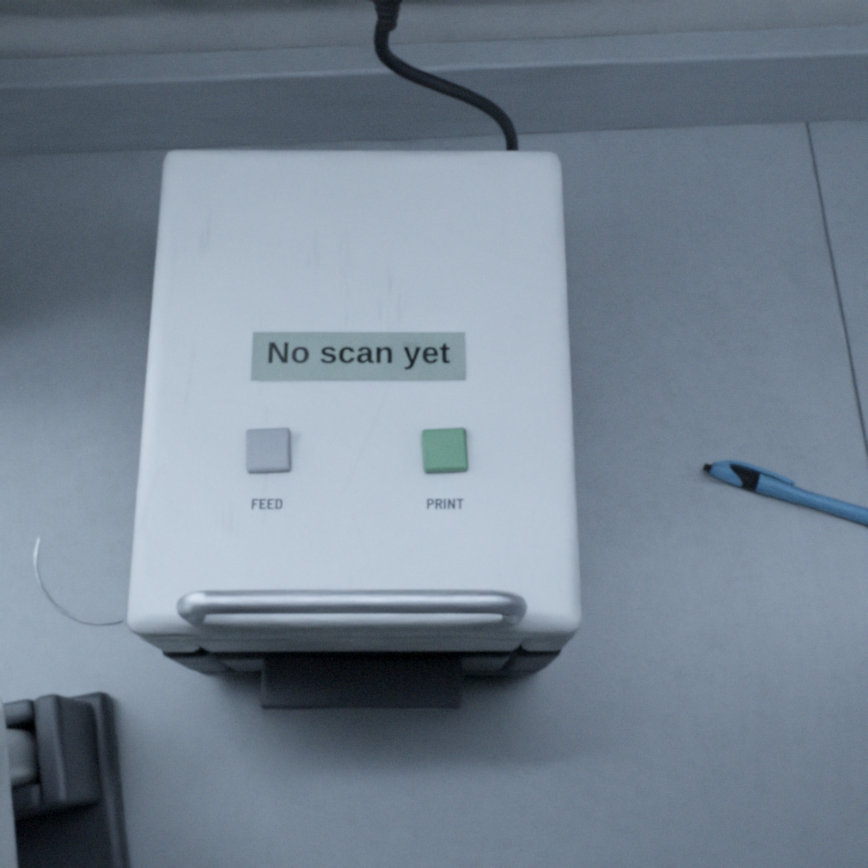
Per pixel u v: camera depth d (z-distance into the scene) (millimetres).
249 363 467
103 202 669
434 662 500
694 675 587
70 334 642
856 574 605
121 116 644
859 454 626
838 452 626
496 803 566
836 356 644
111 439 623
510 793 568
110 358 638
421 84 538
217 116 649
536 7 607
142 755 571
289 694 495
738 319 650
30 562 601
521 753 574
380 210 490
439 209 491
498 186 495
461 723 578
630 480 619
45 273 654
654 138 687
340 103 644
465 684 584
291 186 493
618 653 590
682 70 632
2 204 668
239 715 578
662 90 649
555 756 573
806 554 608
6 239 661
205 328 472
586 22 621
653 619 596
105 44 616
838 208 674
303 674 497
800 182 679
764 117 683
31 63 617
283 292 477
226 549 443
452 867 556
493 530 446
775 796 569
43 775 496
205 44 621
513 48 624
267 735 575
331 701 494
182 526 445
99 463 619
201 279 479
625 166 681
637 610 597
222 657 501
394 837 560
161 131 661
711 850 560
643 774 571
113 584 598
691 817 565
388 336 471
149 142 671
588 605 598
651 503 616
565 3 605
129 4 586
